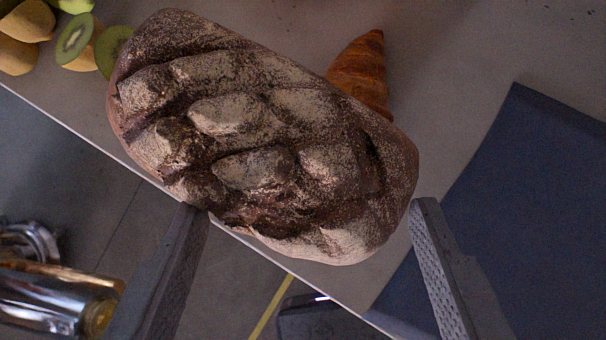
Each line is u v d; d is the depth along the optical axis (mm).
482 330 115
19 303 969
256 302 1276
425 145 313
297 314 1057
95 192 1365
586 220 293
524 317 302
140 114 159
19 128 1411
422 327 315
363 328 1029
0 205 1432
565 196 295
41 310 951
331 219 158
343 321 1037
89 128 363
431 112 312
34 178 1405
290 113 152
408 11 313
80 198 1375
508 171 302
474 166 306
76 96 364
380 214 165
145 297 130
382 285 321
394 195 164
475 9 304
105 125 360
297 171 154
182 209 171
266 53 159
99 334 979
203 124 147
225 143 155
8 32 326
